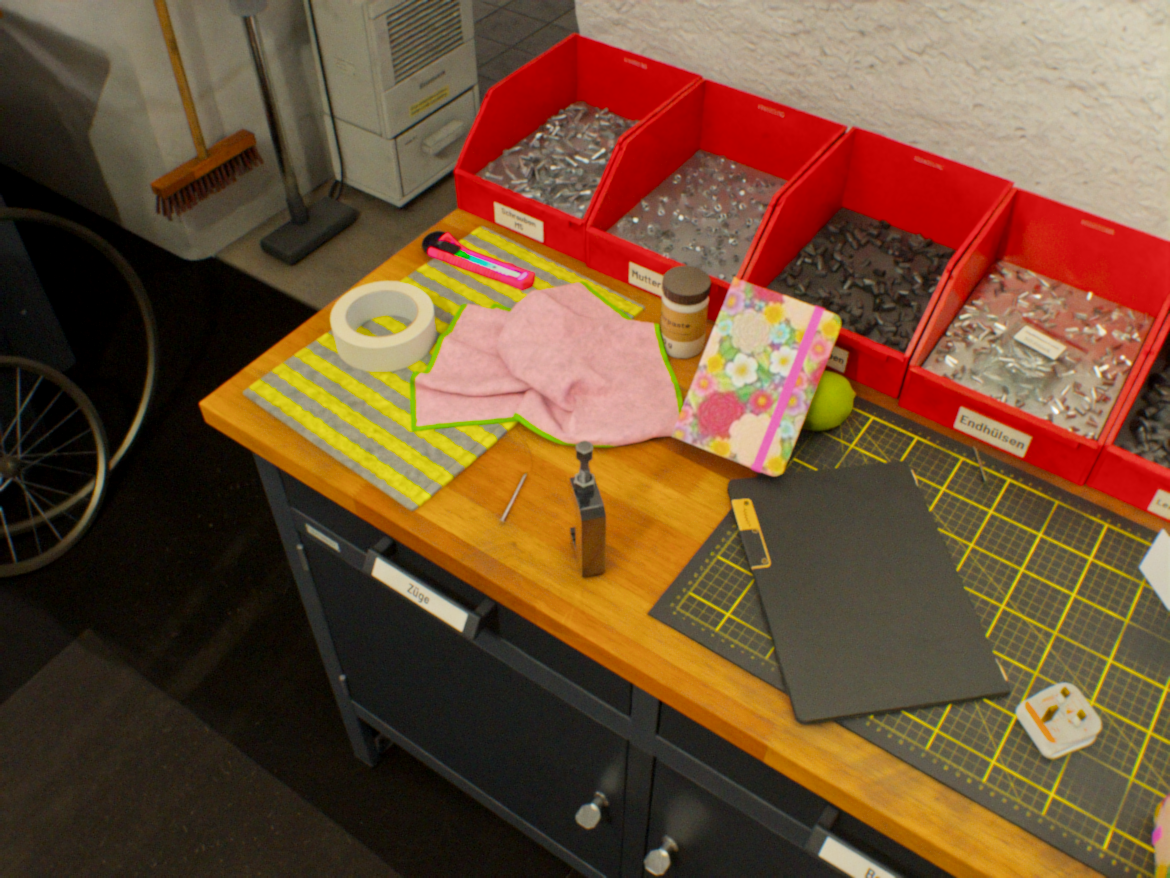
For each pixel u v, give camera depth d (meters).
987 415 1.088
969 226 1.269
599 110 1.484
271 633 1.941
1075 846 0.819
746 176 1.375
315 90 2.753
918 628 0.948
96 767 1.756
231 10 2.298
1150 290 1.175
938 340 1.165
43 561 2.020
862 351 1.137
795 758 0.876
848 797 0.859
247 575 2.028
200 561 2.050
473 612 1.084
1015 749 0.876
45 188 2.910
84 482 2.186
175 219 2.597
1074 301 1.208
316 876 1.636
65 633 1.938
